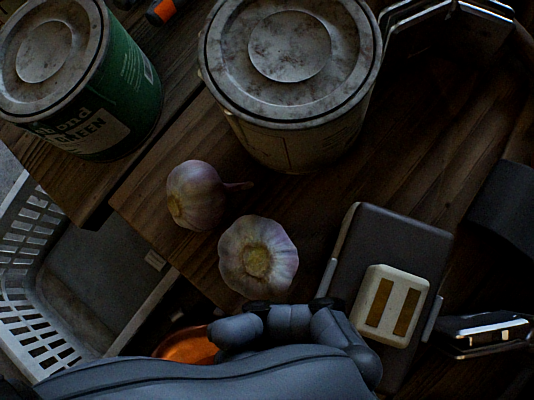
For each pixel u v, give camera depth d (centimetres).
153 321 109.5
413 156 37.2
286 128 25.7
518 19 38.0
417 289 23.9
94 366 8.6
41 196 97.4
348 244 29.6
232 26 27.5
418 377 34.8
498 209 32.9
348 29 26.8
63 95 27.2
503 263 35.4
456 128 37.2
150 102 36.9
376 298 24.0
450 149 37.0
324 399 9.8
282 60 26.8
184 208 33.8
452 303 35.4
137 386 8.2
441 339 32.4
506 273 35.2
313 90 26.4
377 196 37.1
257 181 38.1
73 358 100.8
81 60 28.2
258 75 26.8
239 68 27.0
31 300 108.0
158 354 82.7
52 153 40.3
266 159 34.8
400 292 23.9
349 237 29.7
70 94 27.8
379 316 23.8
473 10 29.3
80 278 108.2
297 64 26.7
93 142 34.1
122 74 30.9
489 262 35.5
